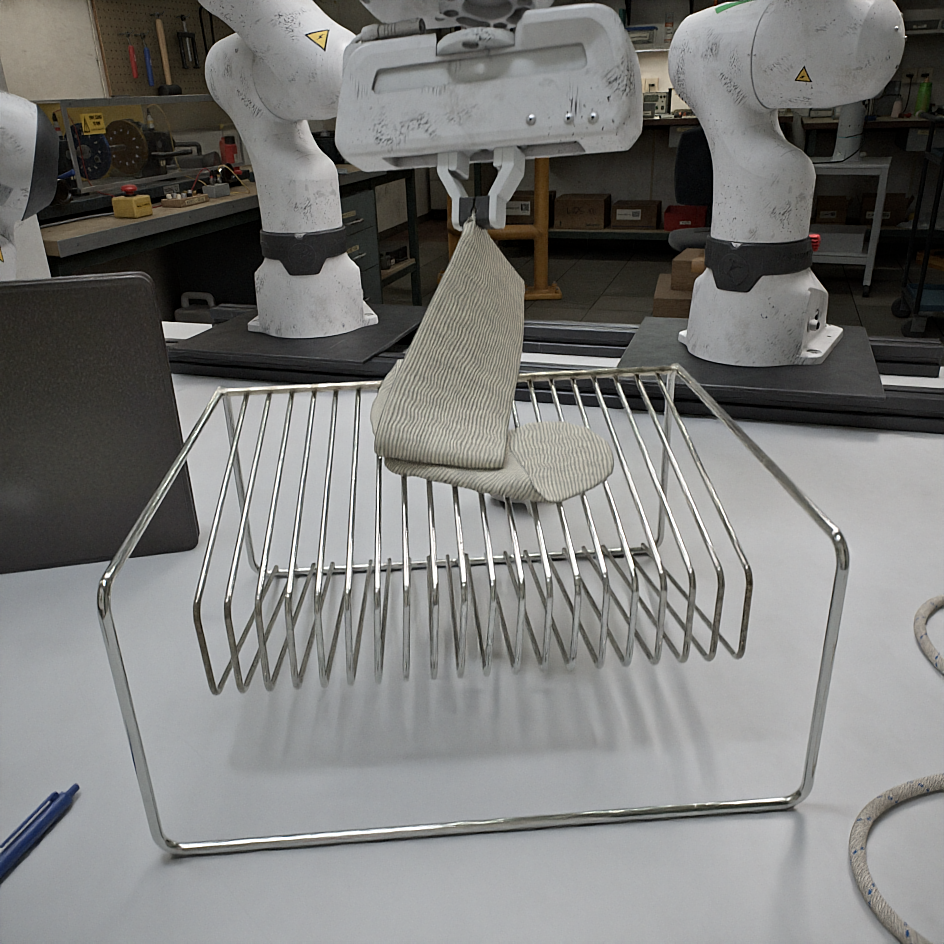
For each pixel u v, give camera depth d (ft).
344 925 1.358
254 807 1.586
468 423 1.820
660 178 19.909
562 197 19.533
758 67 3.013
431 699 1.846
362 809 1.573
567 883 1.415
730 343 3.383
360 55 1.872
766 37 2.962
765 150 3.154
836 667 1.903
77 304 2.152
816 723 1.462
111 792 1.632
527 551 2.348
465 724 1.771
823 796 1.568
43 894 1.430
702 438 3.123
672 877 1.419
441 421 1.797
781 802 1.533
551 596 1.558
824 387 3.125
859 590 2.181
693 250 11.719
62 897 1.423
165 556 2.453
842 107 15.152
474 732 1.749
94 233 6.817
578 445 1.863
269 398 2.052
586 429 1.914
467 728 1.760
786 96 3.033
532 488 1.694
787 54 2.925
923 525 2.479
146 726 1.798
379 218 22.736
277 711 1.827
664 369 2.098
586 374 2.089
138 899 1.414
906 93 17.820
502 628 1.858
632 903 1.377
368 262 11.842
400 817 1.553
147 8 10.602
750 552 2.370
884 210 17.674
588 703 1.819
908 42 17.469
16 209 2.501
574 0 18.995
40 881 1.454
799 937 1.316
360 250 11.568
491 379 1.882
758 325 3.331
